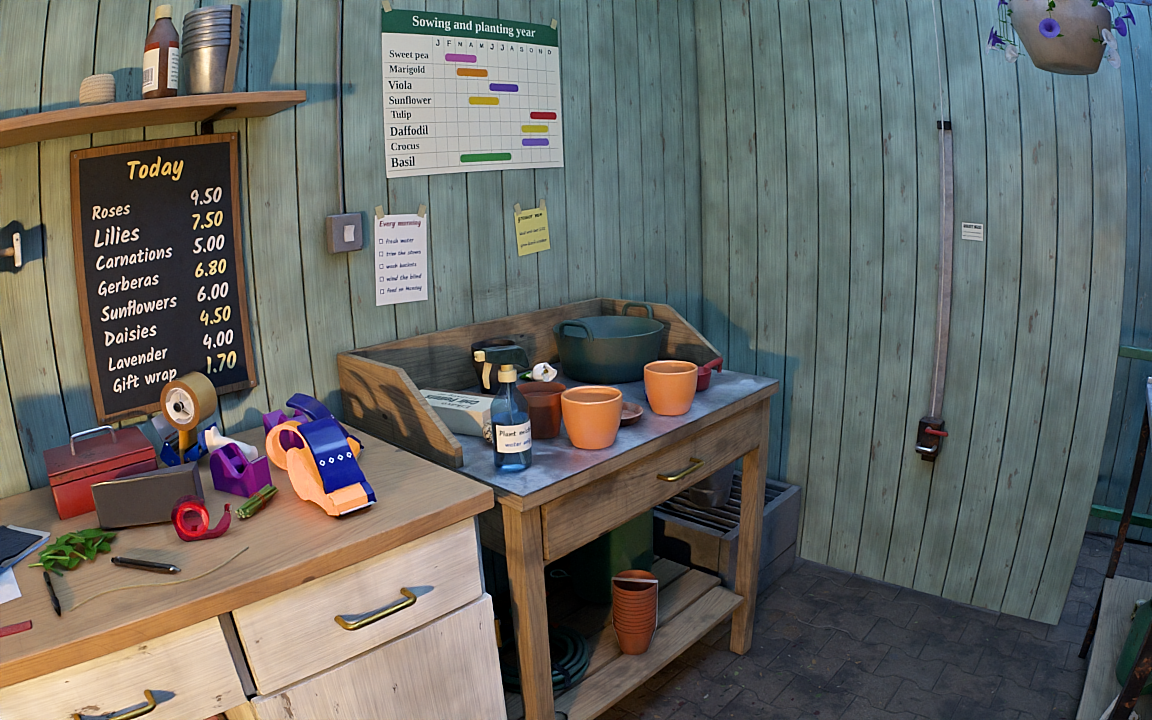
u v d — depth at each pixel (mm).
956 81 1789
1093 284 1630
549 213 1990
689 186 2464
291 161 1397
